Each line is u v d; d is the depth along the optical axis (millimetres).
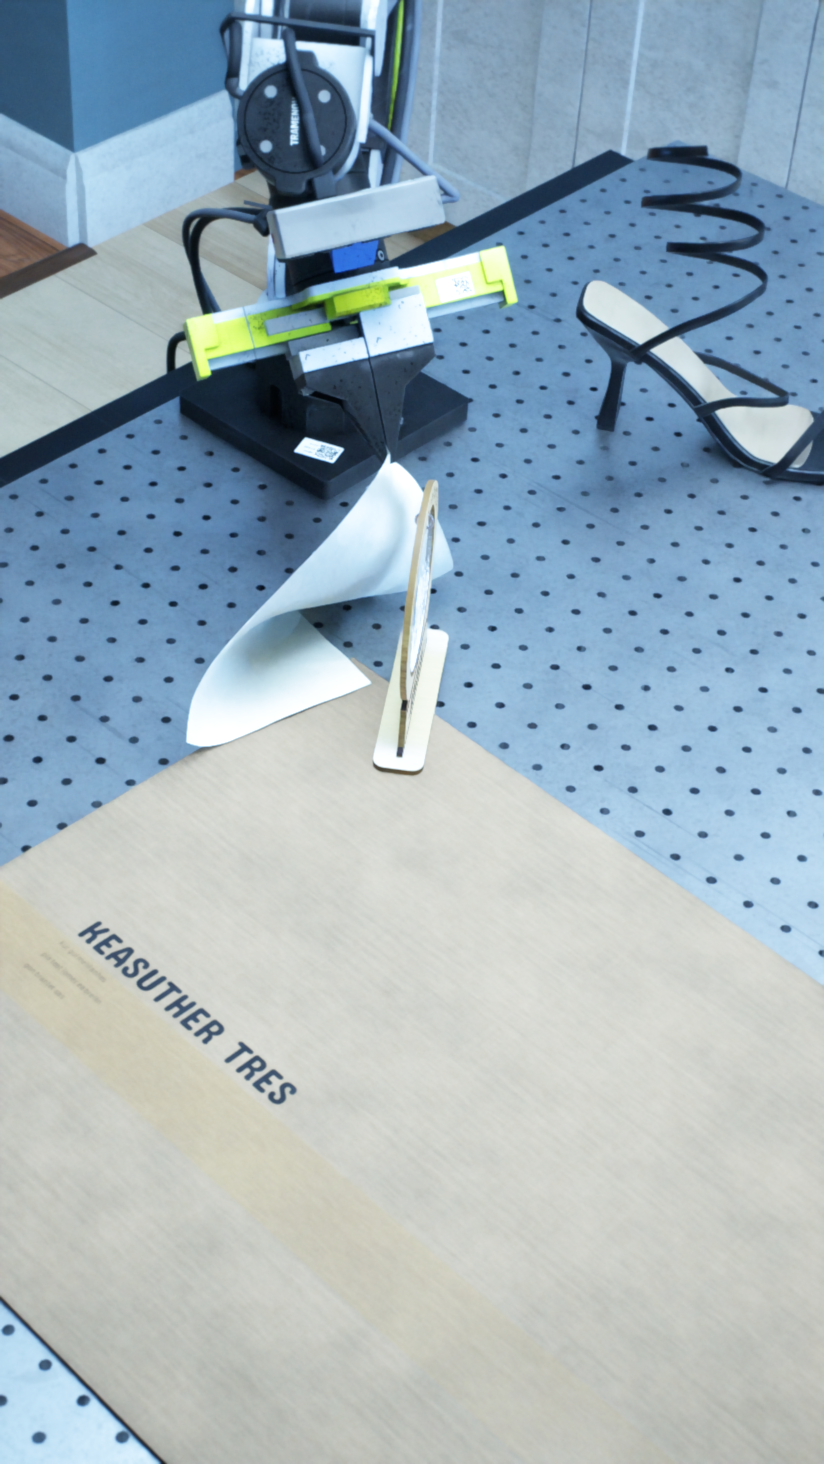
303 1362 1008
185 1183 1076
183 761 1291
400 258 1727
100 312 3229
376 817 1266
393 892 1224
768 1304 1043
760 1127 1119
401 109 1417
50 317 3213
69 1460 971
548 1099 1125
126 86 3282
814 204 1818
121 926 1195
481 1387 1003
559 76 3002
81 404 3058
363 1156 1093
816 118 2757
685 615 1426
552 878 1238
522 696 1355
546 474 1524
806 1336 1032
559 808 1279
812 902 1243
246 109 1196
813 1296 1048
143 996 1160
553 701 1353
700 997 1180
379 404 1283
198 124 3412
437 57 3142
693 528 1488
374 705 1335
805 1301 1046
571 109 3015
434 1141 1102
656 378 1618
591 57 2950
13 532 1445
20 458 1510
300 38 1254
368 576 1345
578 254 1740
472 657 1379
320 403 1499
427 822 1265
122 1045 1135
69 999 1156
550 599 1425
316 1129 1103
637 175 1837
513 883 1234
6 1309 1024
